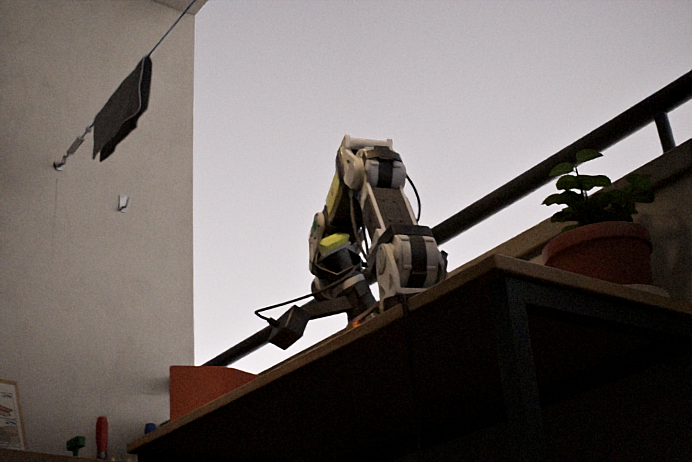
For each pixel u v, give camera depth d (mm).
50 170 2548
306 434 1498
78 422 2306
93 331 2436
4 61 2590
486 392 1344
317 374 1197
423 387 1291
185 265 2696
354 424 1458
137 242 2629
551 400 1315
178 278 2664
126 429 2378
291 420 1407
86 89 2728
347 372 1198
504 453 1434
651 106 1367
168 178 2782
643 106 1378
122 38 2885
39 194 2498
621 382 1278
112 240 2582
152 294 2591
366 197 1358
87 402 2343
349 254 1558
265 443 1540
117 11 2915
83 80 2734
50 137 2589
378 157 1381
